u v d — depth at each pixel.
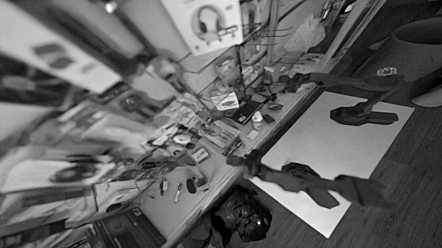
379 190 0.345
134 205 0.849
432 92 1.258
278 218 1.213
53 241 0.432
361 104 0.712
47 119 0.329
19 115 0.306
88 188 0.553
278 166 0.800
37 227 0.405
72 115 0.312
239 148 0.704
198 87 0.673
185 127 0.748
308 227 1.116
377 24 2.298
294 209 0.659
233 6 0.322
